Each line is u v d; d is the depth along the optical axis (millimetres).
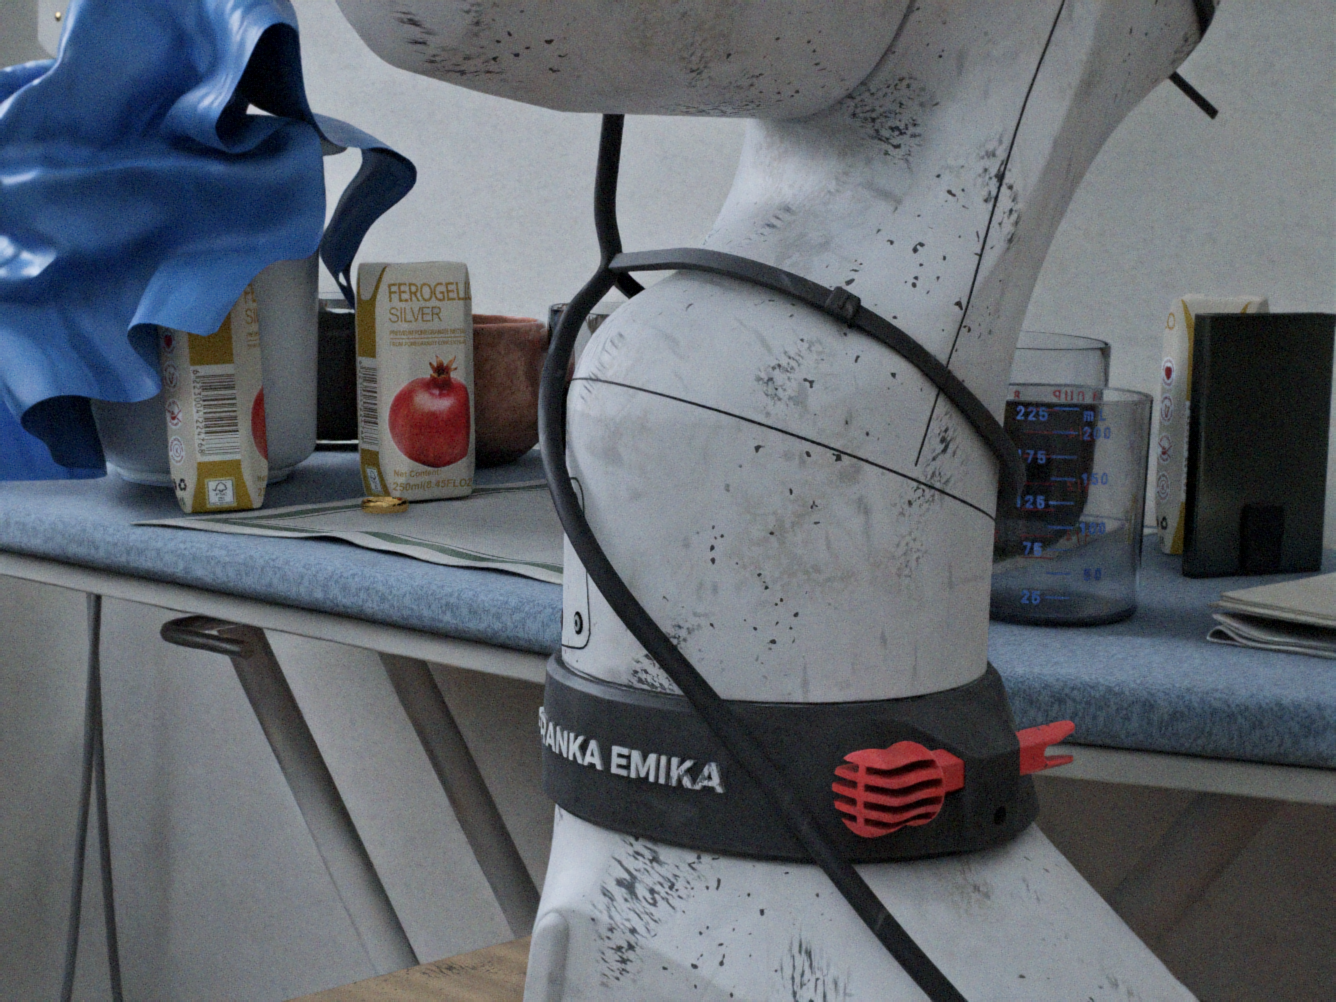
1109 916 632
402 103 1457
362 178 1195
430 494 1136
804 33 594
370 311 1125
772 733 606
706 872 611
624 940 615
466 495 1146
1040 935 606
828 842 586
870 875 603
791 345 604
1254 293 1132
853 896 581
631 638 622
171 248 1118
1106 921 628
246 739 1592
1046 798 1225
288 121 1093
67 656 1700
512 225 1411
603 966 620
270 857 1588
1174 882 939
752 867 606
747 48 590
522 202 1405
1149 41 647
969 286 614
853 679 611
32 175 1082
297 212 1110
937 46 613
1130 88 651
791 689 609
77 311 1106
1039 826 1229
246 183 1093
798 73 606
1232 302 1024
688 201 1331
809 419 601
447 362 1130
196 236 1117
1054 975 597
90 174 1080
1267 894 1155
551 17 563
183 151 1116
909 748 594
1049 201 629
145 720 1654
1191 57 1141
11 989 1774
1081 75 624
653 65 583
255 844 1596
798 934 597
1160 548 1062
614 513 623
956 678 631
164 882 1657
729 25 581
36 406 1129
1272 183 1122
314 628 1001
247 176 1091
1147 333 1168
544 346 1272
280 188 1099
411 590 954
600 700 625
